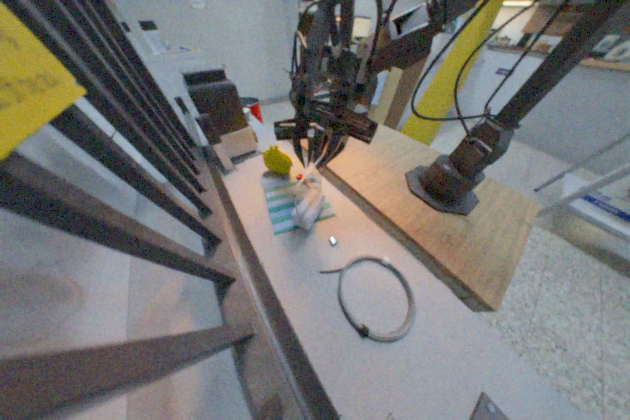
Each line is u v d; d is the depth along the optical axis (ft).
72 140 0.267
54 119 0.238
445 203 1.227
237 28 5.636
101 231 0.223
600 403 1.524
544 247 2.915
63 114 0.241
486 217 1.173
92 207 0.209
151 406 0.565
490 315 2.187
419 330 0.755
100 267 0.763
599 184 2.281
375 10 8.060
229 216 0.932
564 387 1.628
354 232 1.133
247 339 0.513
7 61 0.169
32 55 0.207
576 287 2.392
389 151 1.794
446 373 0.646
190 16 4.757
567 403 0.555
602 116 4.199
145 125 0.612
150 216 1.203
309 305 0.830
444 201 1.242
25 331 0.425
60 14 0.346
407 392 0.612
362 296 0.860
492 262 0.935
